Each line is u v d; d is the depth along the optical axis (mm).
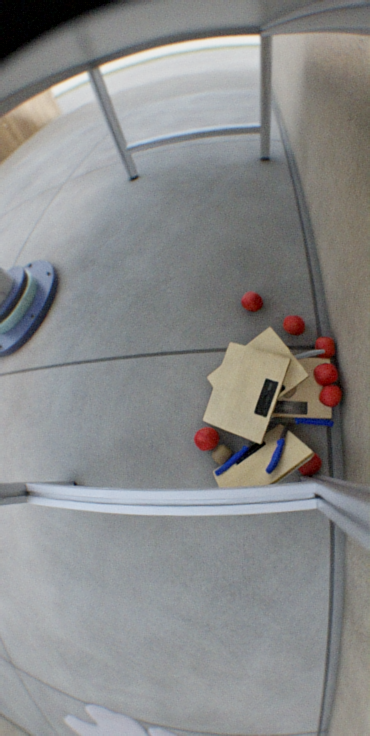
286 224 872
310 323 780
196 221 878
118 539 648
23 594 576
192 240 854
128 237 870
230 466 661
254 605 615
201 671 555
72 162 1125
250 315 785
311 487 470
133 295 805
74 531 647
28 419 716
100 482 681
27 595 577
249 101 1301
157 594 616
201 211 892
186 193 926
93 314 793
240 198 910
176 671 550
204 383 741
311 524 665
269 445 658
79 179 1032
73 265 849
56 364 756
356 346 567
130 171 921
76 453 697
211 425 718
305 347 764
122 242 864
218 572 636
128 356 759
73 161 1129
